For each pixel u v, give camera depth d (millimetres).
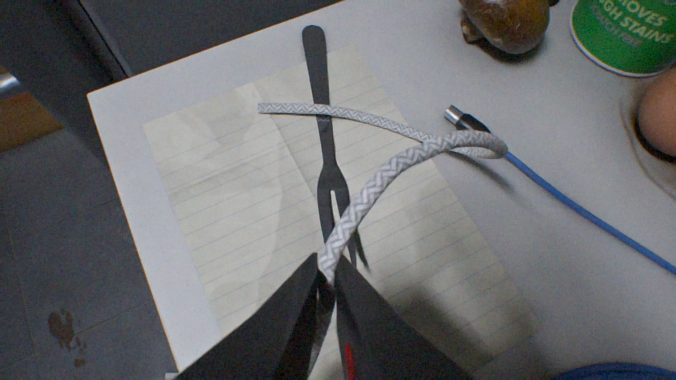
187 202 203
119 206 1123
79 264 1058
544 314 186
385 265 193
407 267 193
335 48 244
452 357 178
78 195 1132
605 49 234
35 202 1121
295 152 216
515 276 193
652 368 175
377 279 191
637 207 208
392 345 79
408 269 193
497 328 183
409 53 244
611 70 240
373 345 79
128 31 278
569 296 190
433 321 184
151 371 963
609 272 195
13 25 238
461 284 191
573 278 193
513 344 181
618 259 197
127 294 1031
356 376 89
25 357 966
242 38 245
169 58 313
